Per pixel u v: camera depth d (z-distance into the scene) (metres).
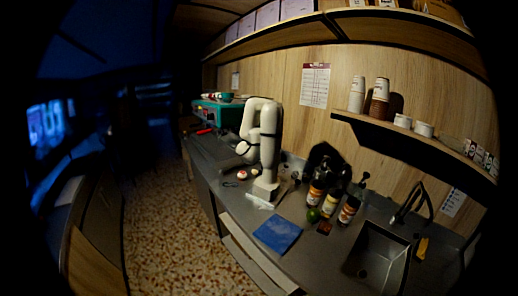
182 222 1.377
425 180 0.382
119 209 1.051
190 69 2.604
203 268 0.919
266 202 0.679
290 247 0.458
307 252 0.432
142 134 3.269
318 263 0.381
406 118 0.355
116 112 1.684
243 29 1.177
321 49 0.710
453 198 0.210
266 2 0.851
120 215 1.016
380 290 0.268
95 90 3.696
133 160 1.681
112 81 3.957
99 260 0.286
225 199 0.697
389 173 0.559
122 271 0.509
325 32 0.550
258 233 0.503
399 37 0.297
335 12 0.359
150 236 1.061
